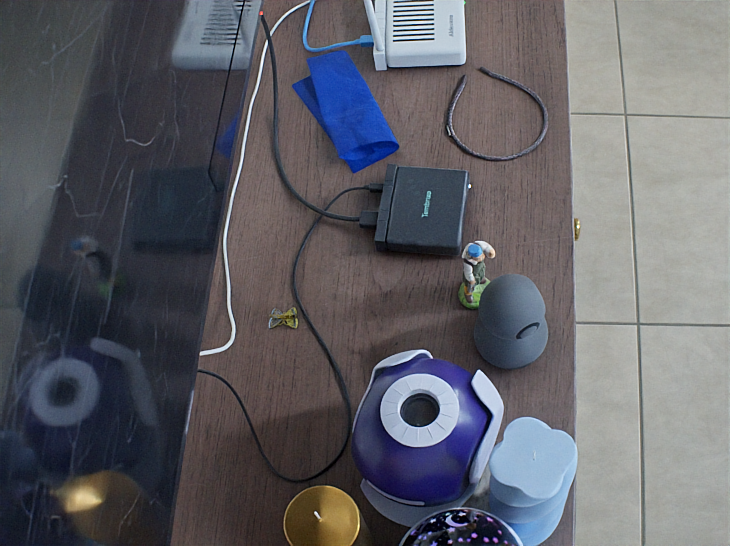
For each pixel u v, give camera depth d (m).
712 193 1.785
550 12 1.325
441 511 0.931
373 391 0.938
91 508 0.601
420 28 1.289
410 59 1.282
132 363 0.674
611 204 1.799
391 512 1.018
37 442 0.528
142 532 0.692
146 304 0.701
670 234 1.755
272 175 1.245
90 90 0.591
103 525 0.620
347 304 1.146
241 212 1.224
